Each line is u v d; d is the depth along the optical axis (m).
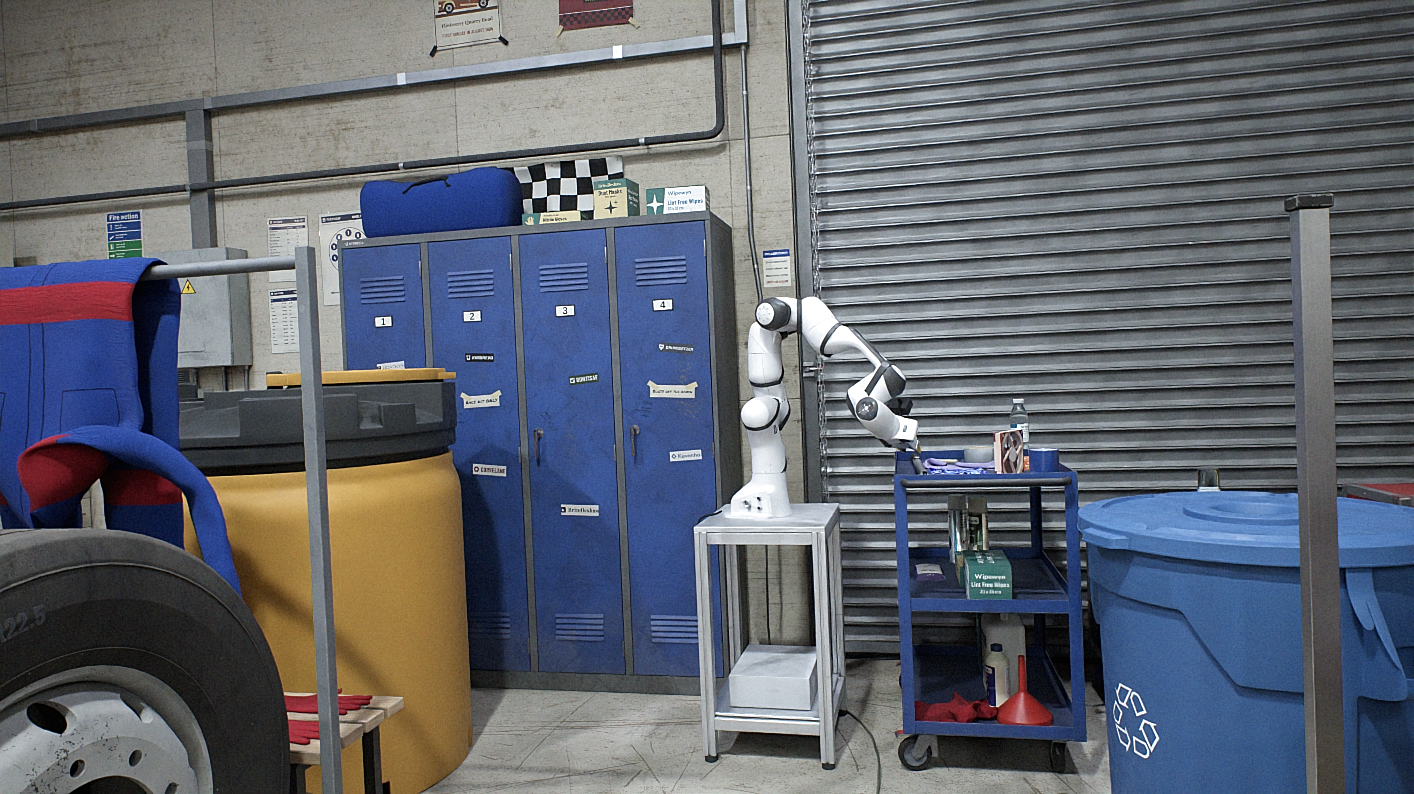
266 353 4.243
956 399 3.657
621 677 3.438
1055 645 3.591
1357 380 3.334
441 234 3.548
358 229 4.117
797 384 3.709
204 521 1.934
